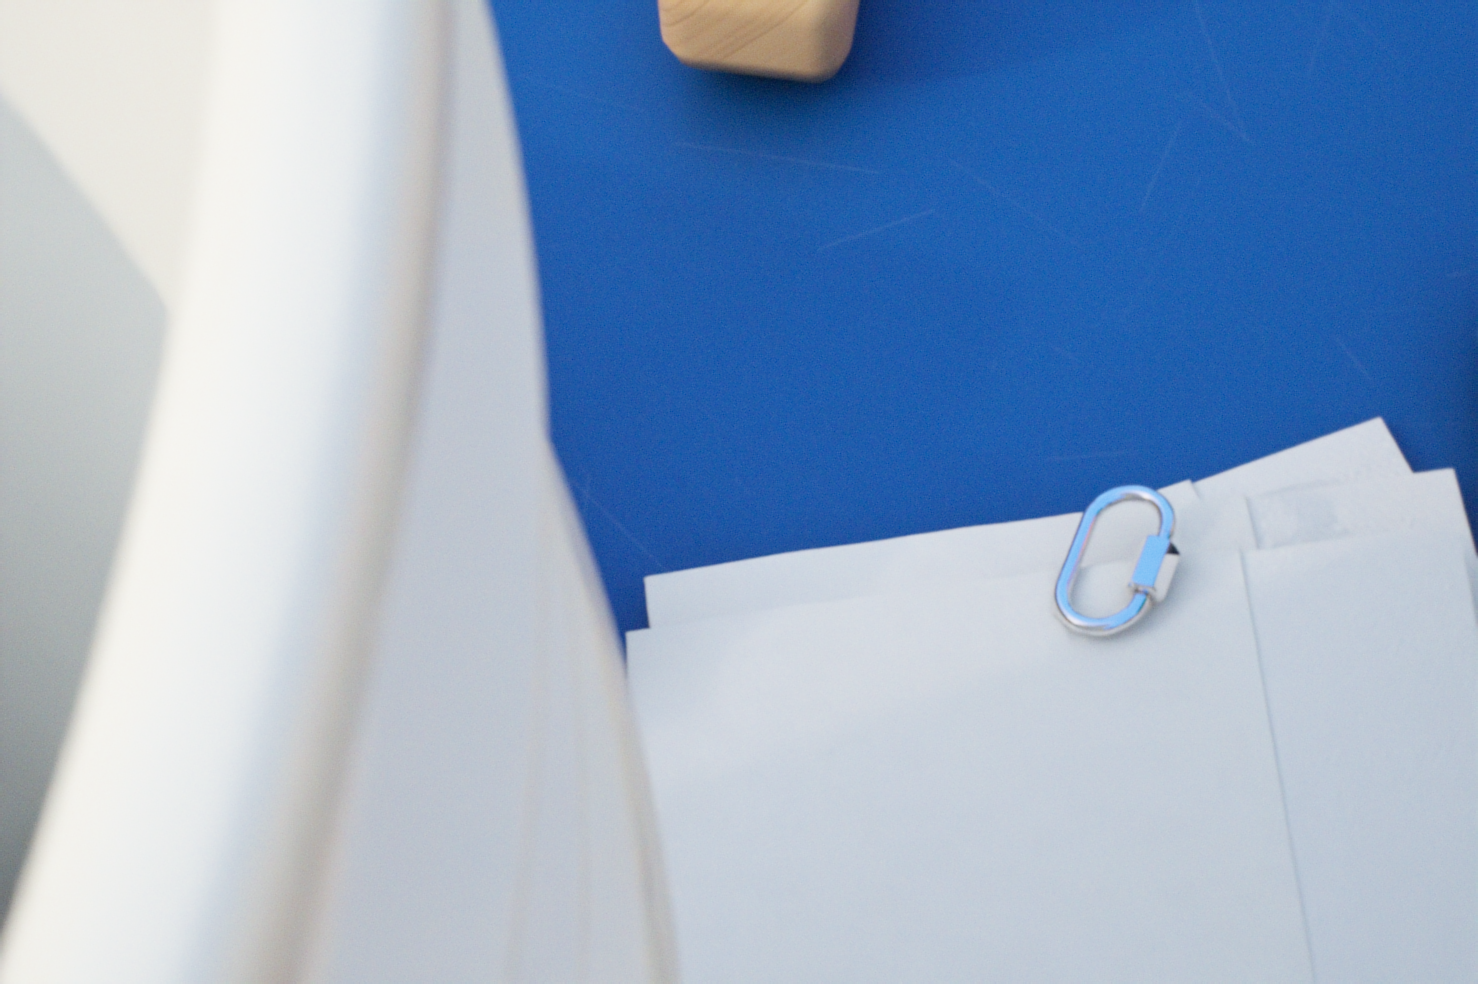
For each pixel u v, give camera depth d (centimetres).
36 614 35.0
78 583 33.5
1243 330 56.6
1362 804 50.2
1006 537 54.0
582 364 57.1
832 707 52.2
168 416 11.2
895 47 60.3
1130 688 51.7
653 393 56.7
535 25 61.1
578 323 57.5
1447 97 59.0
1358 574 52.3
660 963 20.3
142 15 22.7
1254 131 58.8
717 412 56.4
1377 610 51.9
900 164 58.9
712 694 52.6
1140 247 57.6
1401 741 50.7
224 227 11.5
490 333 15.4
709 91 60.0
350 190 11.5
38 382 30.6
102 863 10.2
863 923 50.2
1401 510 53.9
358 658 10.9
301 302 11.2
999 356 56.6
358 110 11.7
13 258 29.0
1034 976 49.4
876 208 58.4
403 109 11.7
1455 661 51.2
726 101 59.9
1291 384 56.0
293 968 10.5
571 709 17.6
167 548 10.8
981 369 56.5
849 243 58.1
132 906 10.1
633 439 56.2
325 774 10.6
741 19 58.0
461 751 14.2
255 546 10.7
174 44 22.2
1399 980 48.6
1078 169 58.6
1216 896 49.7
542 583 14.8
